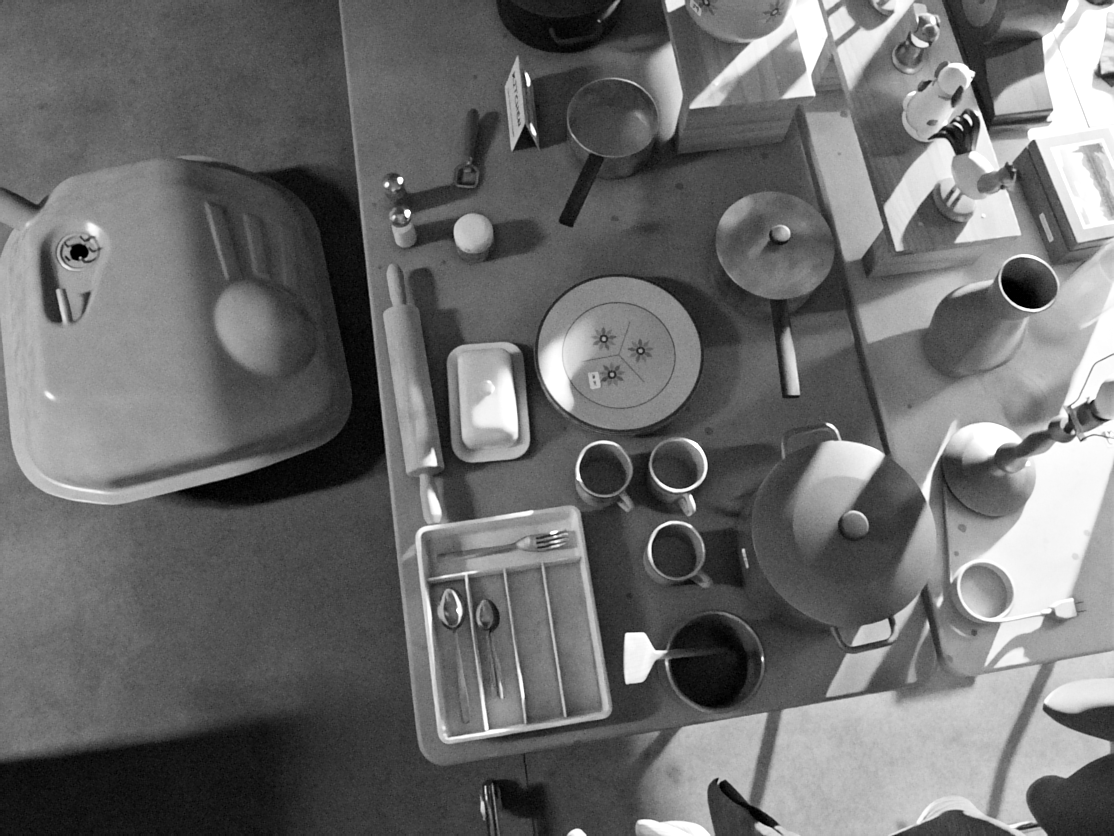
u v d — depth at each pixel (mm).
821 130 1629
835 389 1490
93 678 2041
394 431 1453
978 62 1611
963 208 1411
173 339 1908
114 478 1879
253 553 2129
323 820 1969
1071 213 1500
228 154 2426
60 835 1947
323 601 2102
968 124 1344
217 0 2567
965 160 1351
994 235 1419
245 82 2491
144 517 2147
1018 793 2015
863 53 1510
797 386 1377
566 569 1395
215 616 2086
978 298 1341
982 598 1399
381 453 2204
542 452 1449
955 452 1447
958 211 1410
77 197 2009
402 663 2067
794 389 1374
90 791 1974
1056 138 1540
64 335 1878
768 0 1362
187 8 2557
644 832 1081
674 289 1534
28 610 2080
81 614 2080
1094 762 1069
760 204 1472
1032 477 1441
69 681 2038
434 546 1400
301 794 1983
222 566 2119
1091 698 1096
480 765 2009
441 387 1476
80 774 1983
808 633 1378
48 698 2026
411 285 1525
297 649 2070
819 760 2027
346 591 2109
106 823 1956
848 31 1522
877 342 1515
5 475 2168
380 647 2075
